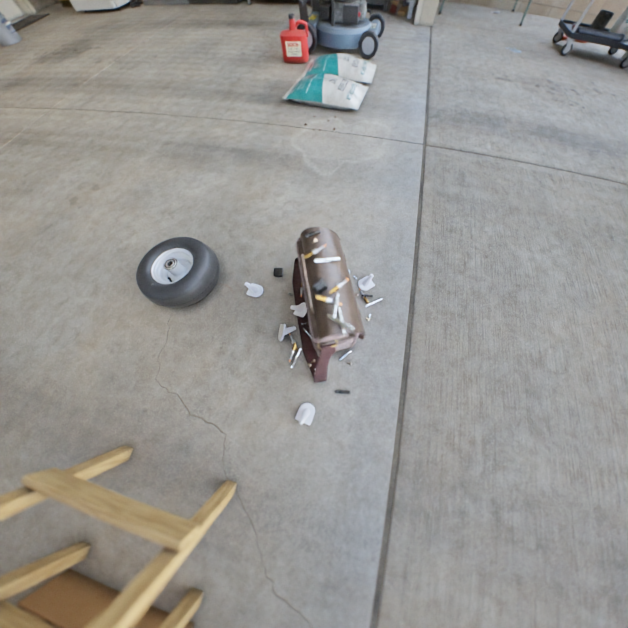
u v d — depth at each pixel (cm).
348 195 113.0
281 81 163.3
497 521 61.2
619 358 79.3
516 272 94.5
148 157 127.9
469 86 161.0
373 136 133.4
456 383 76.7
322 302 58.1
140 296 90.9
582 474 65.1
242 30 210.8
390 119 141.1
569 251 99.1
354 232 103.3
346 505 63.4
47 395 75.4
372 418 72.6
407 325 85.5
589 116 147.7
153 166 124.4
